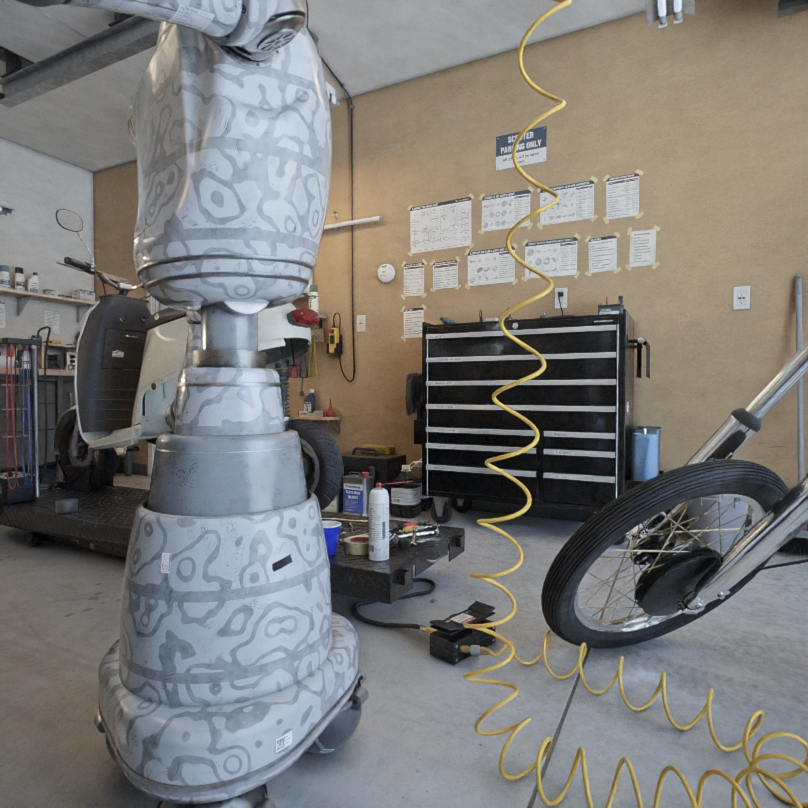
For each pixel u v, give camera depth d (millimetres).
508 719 1205
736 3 2675
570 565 1234
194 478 852
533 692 1314
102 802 960
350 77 3475
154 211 836
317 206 913
